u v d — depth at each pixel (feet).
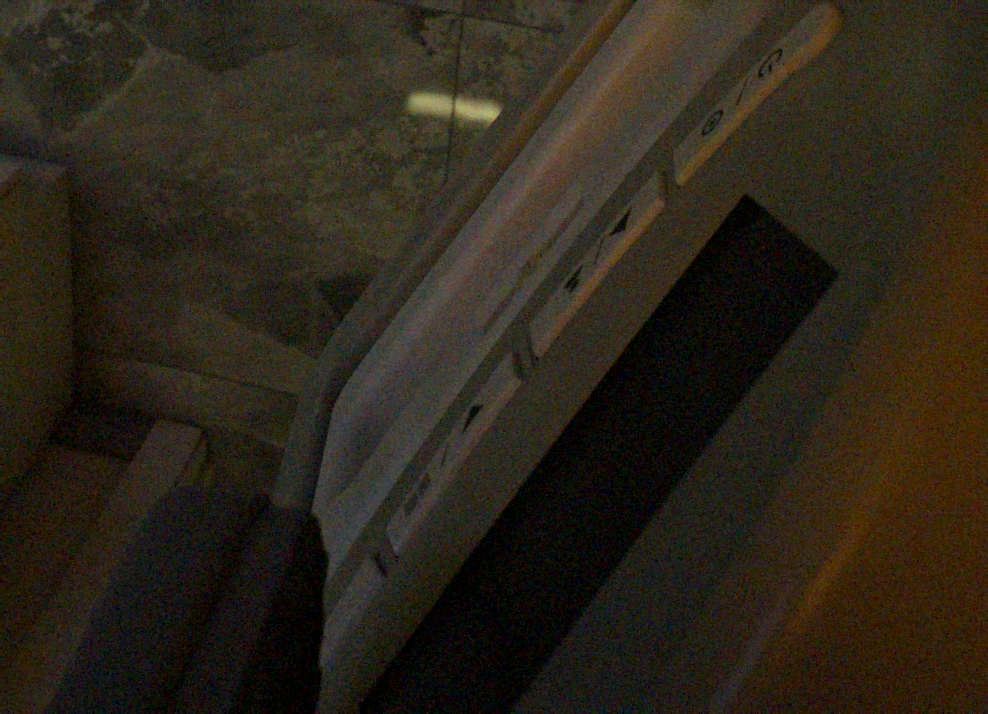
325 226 5.185
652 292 0.337
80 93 5.186
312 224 5.195
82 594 5.002
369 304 0.788
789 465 0.222
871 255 0.245
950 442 0.201
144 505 5.383
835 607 0.194
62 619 4.907
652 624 0.228
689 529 0.238
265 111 5.021
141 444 5.687
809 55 0.352
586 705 0.231
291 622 0.255
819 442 0.206
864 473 0.199
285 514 0.273
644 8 0.669
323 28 4.807
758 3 0.492
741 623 0.197
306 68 4.897
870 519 0.197
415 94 4.834
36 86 5.221
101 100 5.178
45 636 4.844
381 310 0.761
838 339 0.235
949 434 0.201
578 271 0.397
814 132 0.310
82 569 5.098
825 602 0.194
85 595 4.999
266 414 5.671
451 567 0.339
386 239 5.142
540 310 0.406
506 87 4.732
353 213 5.127
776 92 0.354
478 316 0.548
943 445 0.201
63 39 5.096
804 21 0.366
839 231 0.263
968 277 0.211
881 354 0.209
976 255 0.212
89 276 5.575
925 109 0.266
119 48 5.054
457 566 0.337
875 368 0.208
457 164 4.920
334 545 0.507
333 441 0.639
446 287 0.662
